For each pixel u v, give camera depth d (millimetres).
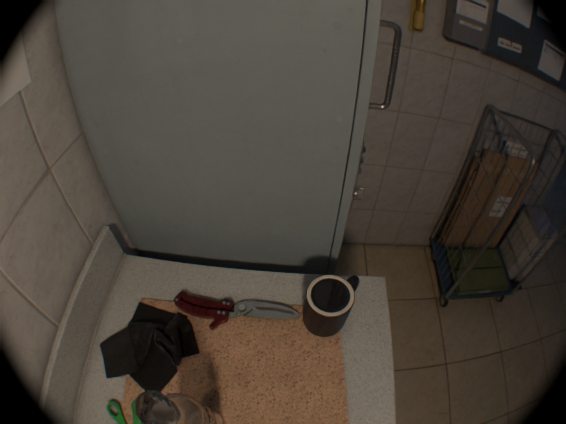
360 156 510
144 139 464
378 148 1308
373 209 1585
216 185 531
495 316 1357
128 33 326
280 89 395
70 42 319
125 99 407
